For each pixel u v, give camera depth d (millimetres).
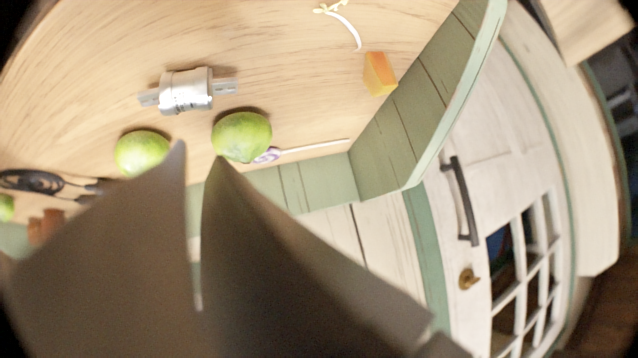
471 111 512
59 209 171
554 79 562
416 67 152
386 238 376
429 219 394
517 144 536
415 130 181
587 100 393
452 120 147
